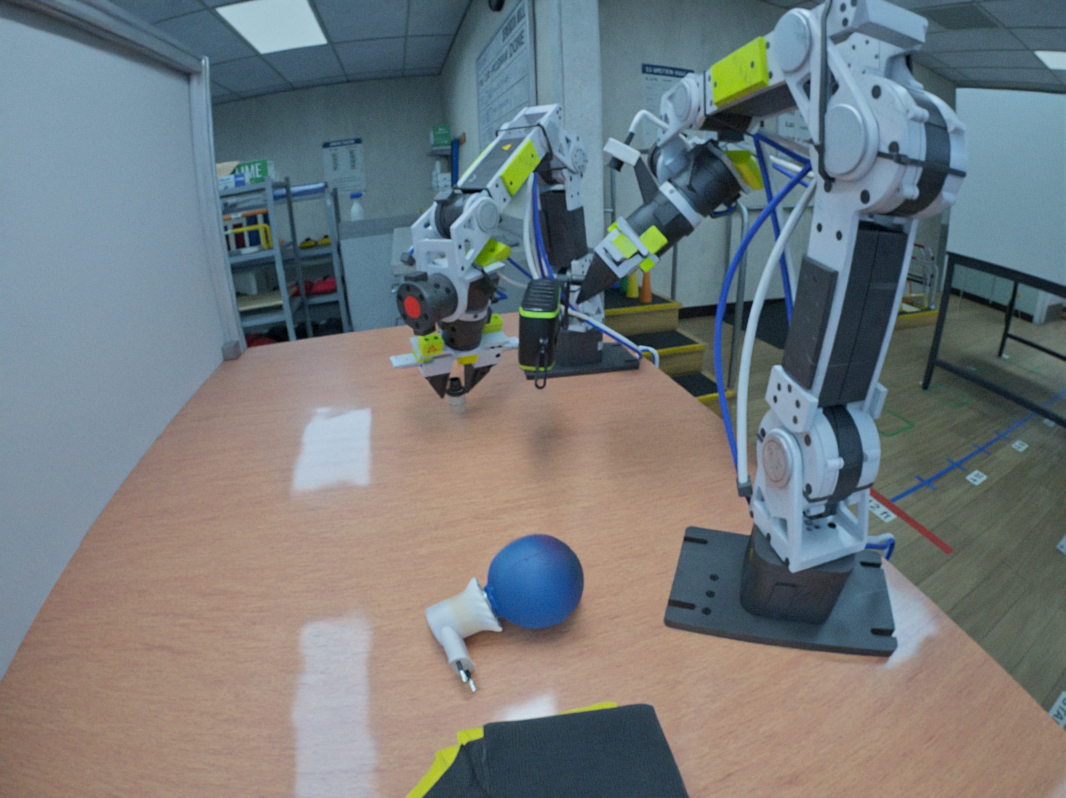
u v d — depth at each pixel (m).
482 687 0.318
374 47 3.381
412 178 5.108
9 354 0.328
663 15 2.887
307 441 0.665
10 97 0.277
